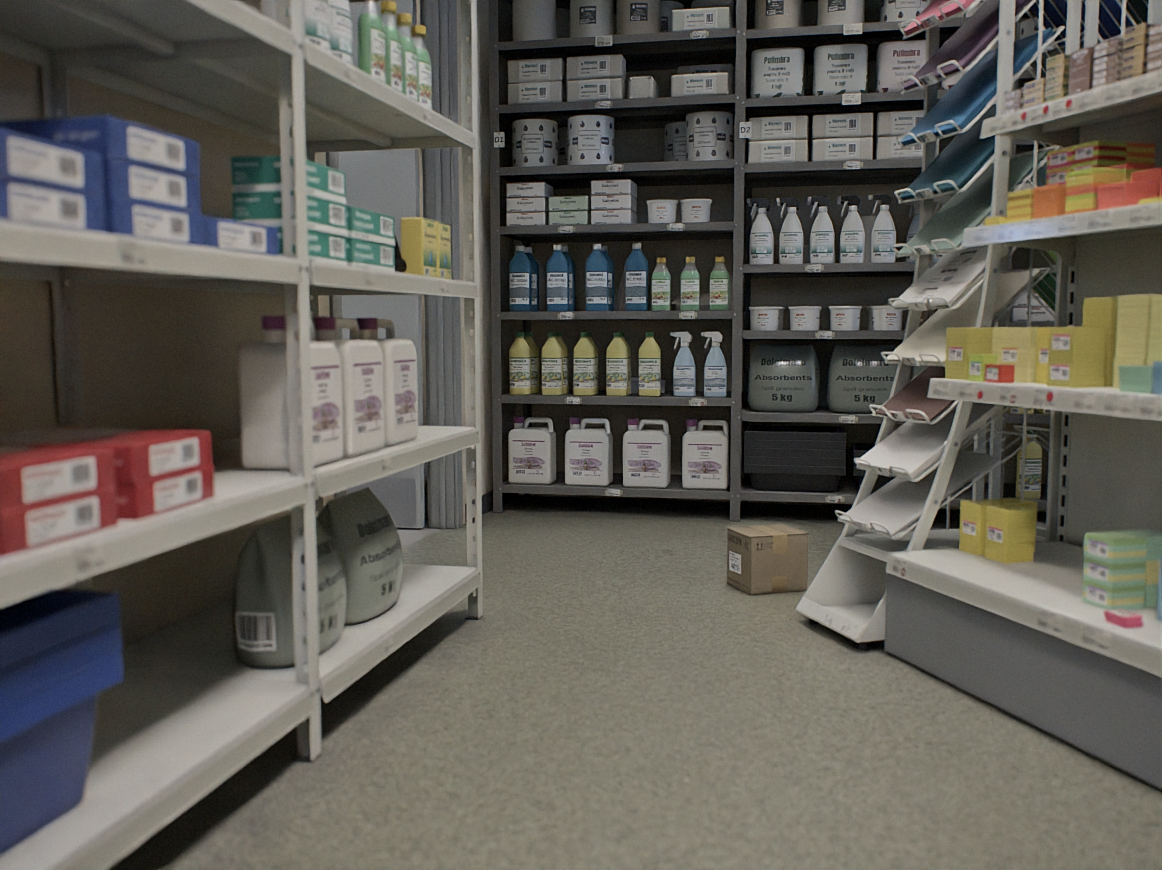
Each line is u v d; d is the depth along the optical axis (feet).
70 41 6.290
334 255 6.973
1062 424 8.944
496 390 15.180
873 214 15.449
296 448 6.420
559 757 6.600
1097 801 5.973
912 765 6.469
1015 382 7.924
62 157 4.404
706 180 15.874
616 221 14.664
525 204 14.910
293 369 6.374
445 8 13.499
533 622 9.633
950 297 8.756
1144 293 8.092
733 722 7.180
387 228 7.797
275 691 6.409
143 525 4.839
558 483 15.462
